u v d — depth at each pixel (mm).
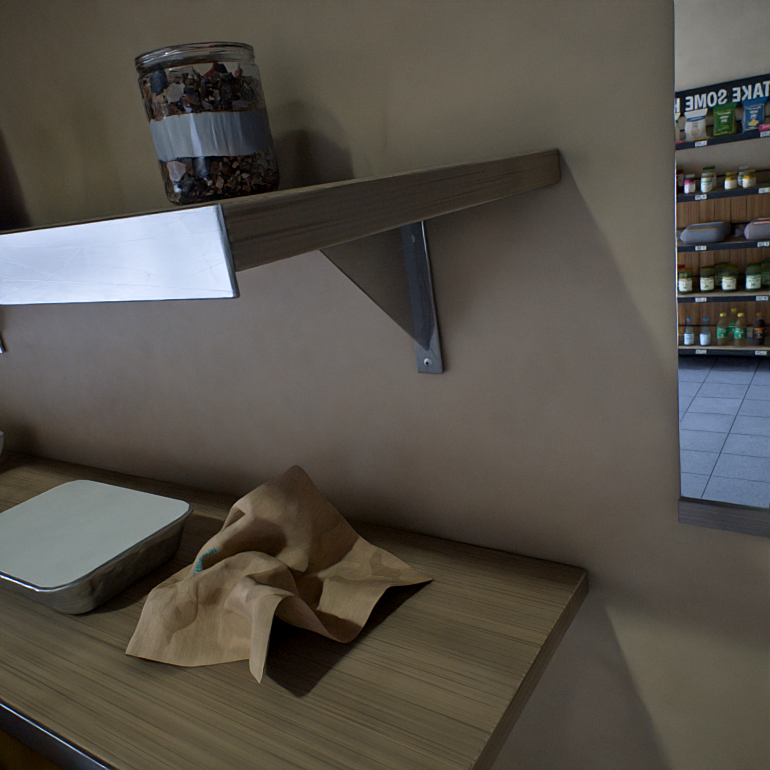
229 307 669
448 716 417
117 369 814
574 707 596
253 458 728
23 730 483
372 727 417
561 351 489
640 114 410
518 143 456
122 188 697
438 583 548
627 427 481
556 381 500
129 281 246
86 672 510
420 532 628
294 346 637
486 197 360
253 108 470
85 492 720
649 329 450
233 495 770
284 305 626
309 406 653
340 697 445
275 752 411
